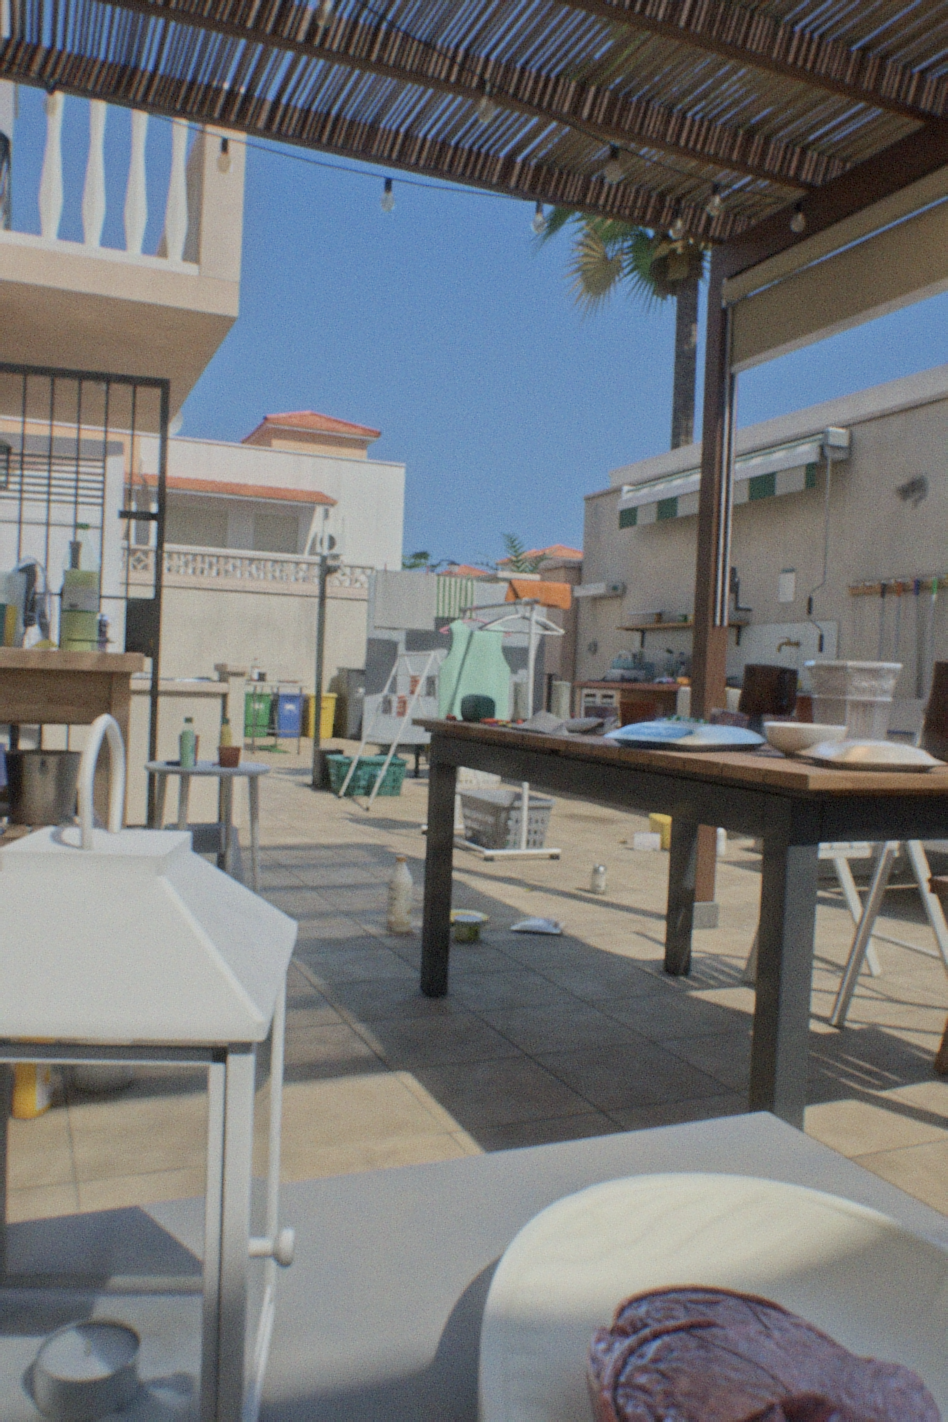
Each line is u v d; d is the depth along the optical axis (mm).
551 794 8194
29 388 6988
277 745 11605
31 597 3489
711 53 2798
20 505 4224
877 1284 482
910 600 5995
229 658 14008
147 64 2947
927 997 3012
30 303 5321
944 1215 1730
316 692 8125
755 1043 1586
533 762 2296
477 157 3361
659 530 8397
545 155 3392
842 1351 375
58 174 5133
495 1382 377
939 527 5815
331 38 2682
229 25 2586
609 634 9065
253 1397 389
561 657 9553
